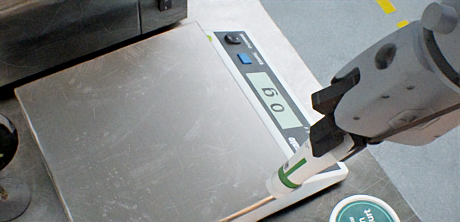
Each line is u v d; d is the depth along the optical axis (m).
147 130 0.943
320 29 2.374
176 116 0.958
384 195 1.011
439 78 0.465
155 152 0.924
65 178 0.897
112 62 1.009
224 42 1.079
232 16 1.202
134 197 0.884
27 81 1.106
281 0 2.446
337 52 2.318
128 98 0.973
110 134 0.938
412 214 0.994
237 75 1.033
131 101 0.970
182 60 1.016
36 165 1.018
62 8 1.002
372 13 2.426
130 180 0.898
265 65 1.085
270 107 1.012
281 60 1.149
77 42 1.077
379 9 2.438
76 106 0.962
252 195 0.892
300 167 0.629
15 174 1.008
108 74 0.996
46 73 1.116
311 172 0.627
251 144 0.937
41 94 0.972
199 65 1.011
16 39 1.005
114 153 0.921
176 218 0.870
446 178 2.054
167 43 1.033
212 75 1.002
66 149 0.922
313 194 1.007
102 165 0.910
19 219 0.968
